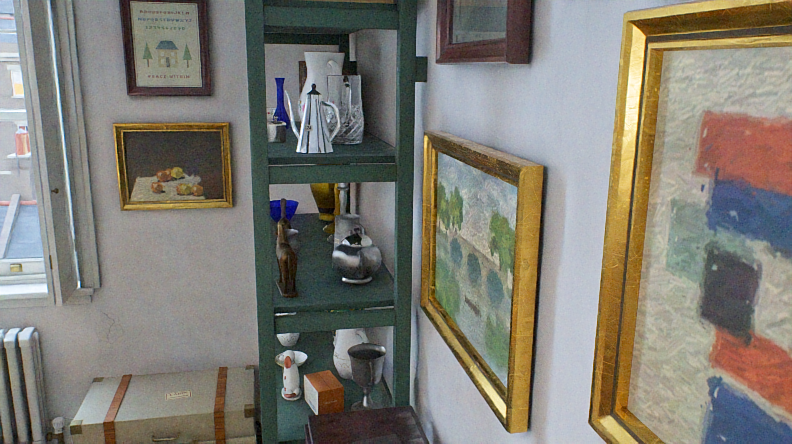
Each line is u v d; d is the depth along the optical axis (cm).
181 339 321.9
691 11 54.7
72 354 312.1
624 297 68.8
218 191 307.5
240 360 331.0
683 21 56.7
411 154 158.4
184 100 296.5
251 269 321.3
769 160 50.2
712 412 57.8
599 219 79.1
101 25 282.1
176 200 303.5
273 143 184.2
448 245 137.2
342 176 156.8
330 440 149.6
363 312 166.6
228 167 303.5
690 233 59.8
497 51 101.2
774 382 50.6
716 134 55.8
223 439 275.5
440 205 142.1
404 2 149.7
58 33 277.9
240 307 324.6
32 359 292.7
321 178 155.8
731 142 54.1
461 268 128.9
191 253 313.2
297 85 305.7
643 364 68.1
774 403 50.7
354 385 204.4
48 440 306.0
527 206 92.8
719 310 56.4
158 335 318.9
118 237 304.1
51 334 307.8
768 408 51.3
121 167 294.3
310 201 319.8
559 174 89.2
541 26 93.0
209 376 303.8
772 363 50.7
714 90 55.9
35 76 257.6
